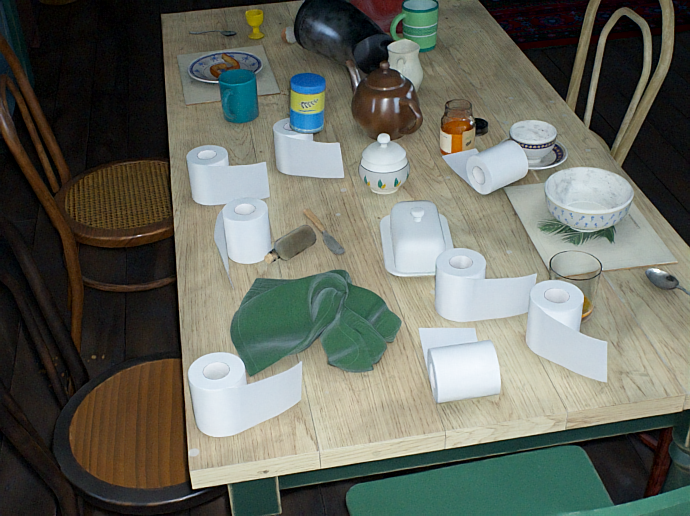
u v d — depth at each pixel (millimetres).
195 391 1264
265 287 1572
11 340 2703
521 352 1417
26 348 2671
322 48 2242
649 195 3196
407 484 1616
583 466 1633
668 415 1471
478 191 1793
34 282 1765
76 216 2357
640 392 1338
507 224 1701
